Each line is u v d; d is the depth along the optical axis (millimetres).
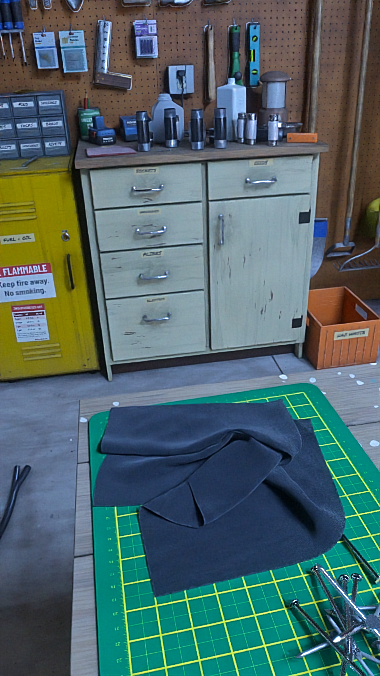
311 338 2184
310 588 428
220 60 2078
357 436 597
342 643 379
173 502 507
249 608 415
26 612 1267
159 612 415
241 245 1922
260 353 2276
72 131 2117
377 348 2172
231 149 1737
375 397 662
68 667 1147
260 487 526
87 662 384
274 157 1786
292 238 1942
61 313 2012
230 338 2109
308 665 374
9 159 1959
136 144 1907
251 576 440
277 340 2151
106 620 410
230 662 378
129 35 1984
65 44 1909
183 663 378
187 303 2001
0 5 1843
